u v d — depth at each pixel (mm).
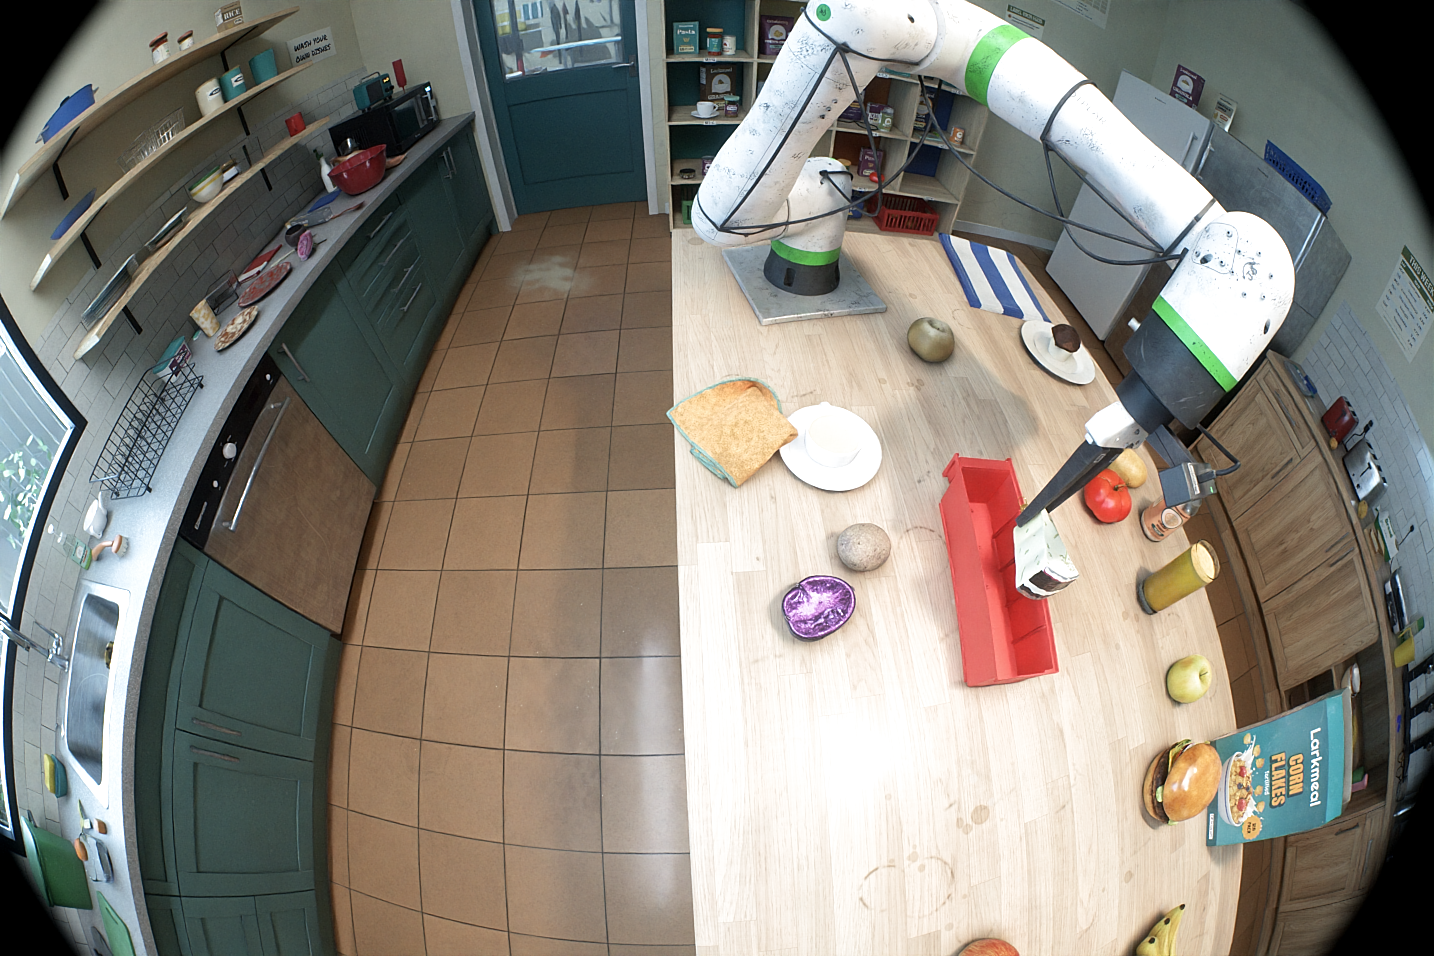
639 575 1562
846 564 570
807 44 340
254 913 514
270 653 970
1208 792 296
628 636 1455
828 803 449
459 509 1691
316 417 1265
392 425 1842
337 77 1406
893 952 342
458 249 2267
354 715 1262
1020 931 327
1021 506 463
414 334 1905
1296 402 941
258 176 1154
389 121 1527
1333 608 701
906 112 1962
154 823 358
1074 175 2327
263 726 867
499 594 1520
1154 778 378
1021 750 460
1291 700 873
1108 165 294
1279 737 250
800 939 363
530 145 2505
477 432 1885
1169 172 239
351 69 1484
